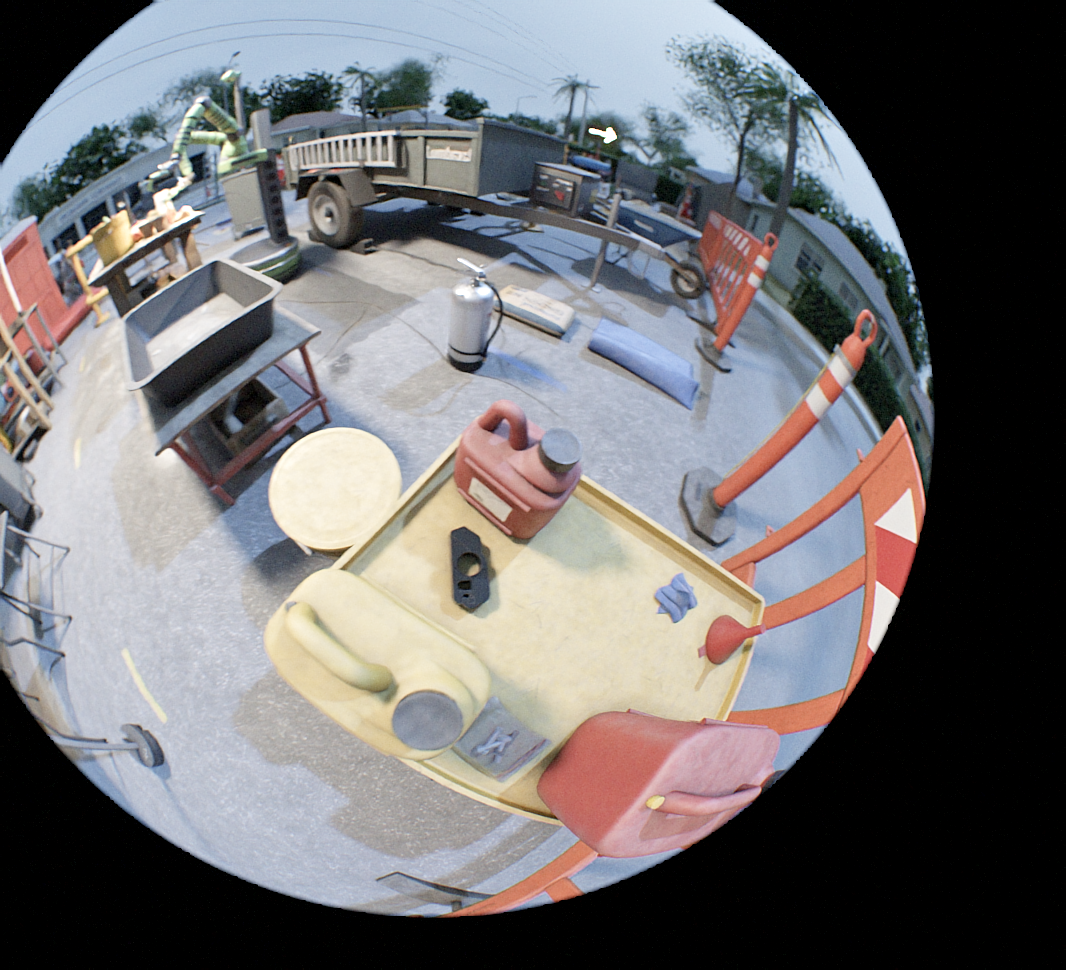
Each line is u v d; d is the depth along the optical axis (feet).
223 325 2.216
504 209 5.910
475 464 1.565
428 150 5.146
